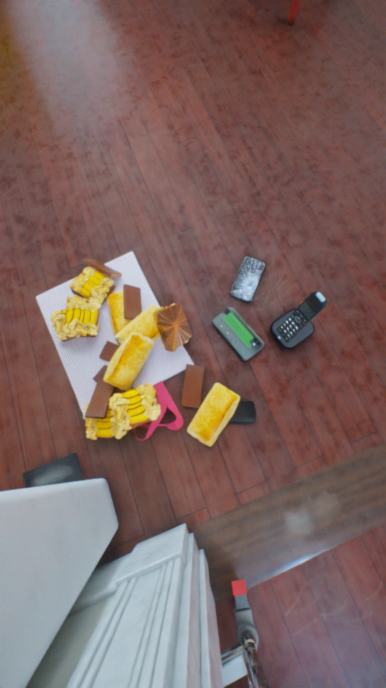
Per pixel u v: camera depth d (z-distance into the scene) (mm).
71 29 1305
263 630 677
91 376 841
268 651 666
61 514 457
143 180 1061
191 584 473
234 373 852
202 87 1200
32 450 794
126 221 1009
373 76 1207
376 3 1335
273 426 808
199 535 729
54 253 974
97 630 402
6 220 1015
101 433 765
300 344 876
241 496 758
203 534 729
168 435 803
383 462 775
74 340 873
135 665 306
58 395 837
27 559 341
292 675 655
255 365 859
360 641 671
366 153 1091
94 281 891
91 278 895
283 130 1128
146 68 1234
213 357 866
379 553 719
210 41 1280
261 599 693
